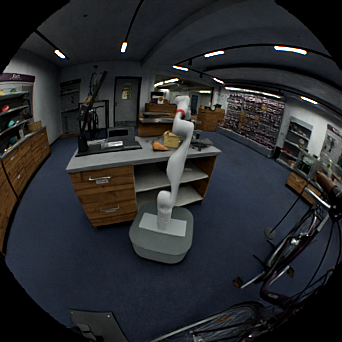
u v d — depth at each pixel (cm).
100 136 353.5
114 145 90.7
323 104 106.2
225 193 174.9
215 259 86.5
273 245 86.6
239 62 232.5
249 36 96.2
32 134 120.5
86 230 93.7
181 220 92.6
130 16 80.9
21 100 75.5
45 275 28.8
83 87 308.0
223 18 61.4
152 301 49.6
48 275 31.3
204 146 117.7
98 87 64.3
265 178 227.7
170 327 28.1
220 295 53.2
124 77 364.3
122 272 68.0
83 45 135.6
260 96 365.1
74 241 77.7
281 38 51.0
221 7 40.6
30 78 75.1
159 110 422.2
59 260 52.5
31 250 38.5
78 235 85.2
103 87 347.6
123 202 94.3
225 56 224.7
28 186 107.2
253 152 385.7
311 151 220.7
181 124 59.6
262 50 121.0
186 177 126.2
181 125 59.6
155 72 398.0
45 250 51.3
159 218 78.4
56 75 197.8
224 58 240.1
